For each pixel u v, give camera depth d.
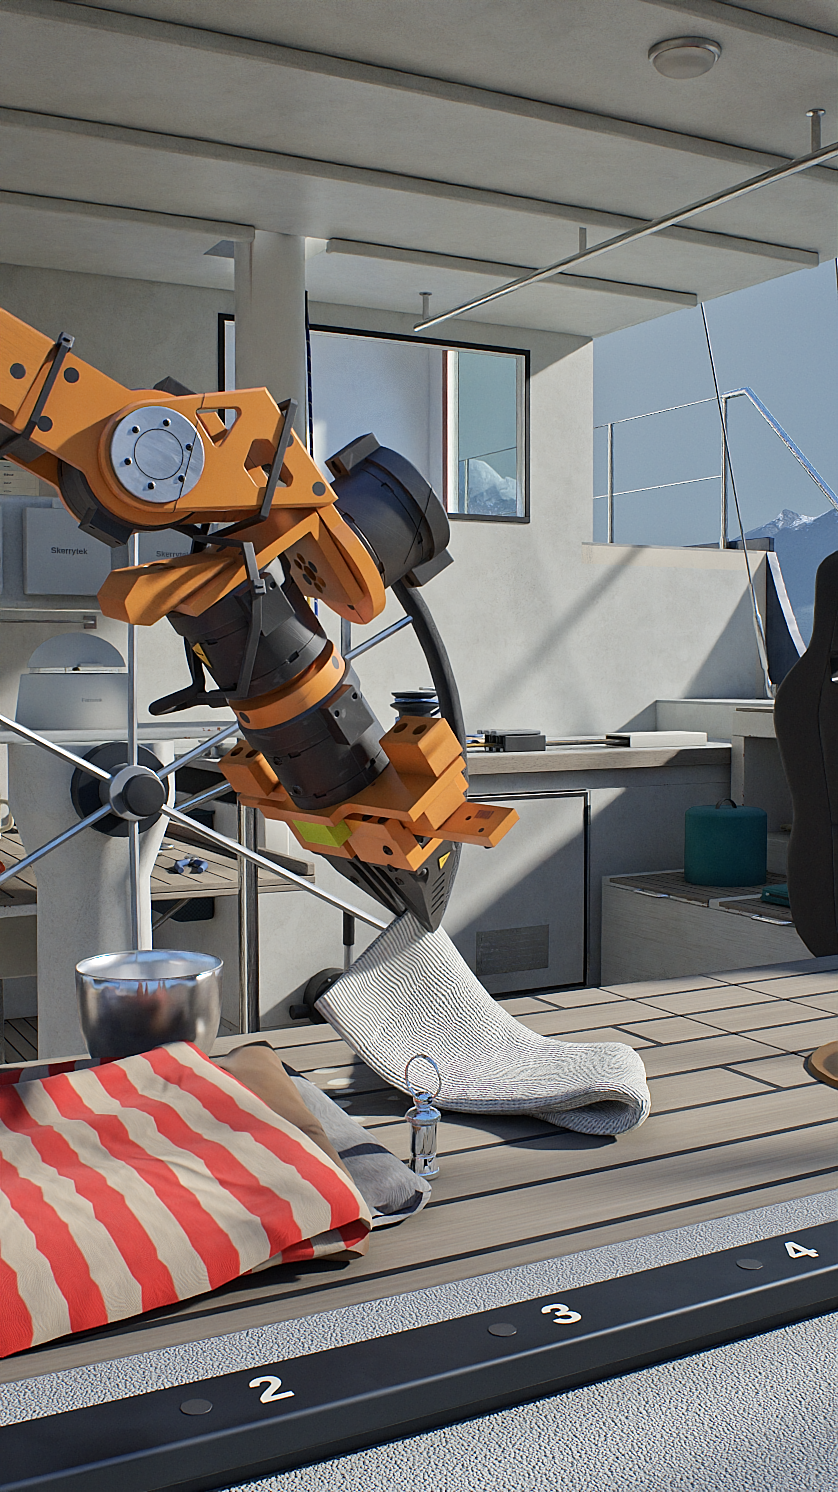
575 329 5.177
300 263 4.067
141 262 4.287
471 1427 0.420
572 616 5.312
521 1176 0.632
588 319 5.024
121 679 1.954
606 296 4.706
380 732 0.700
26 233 3.980
